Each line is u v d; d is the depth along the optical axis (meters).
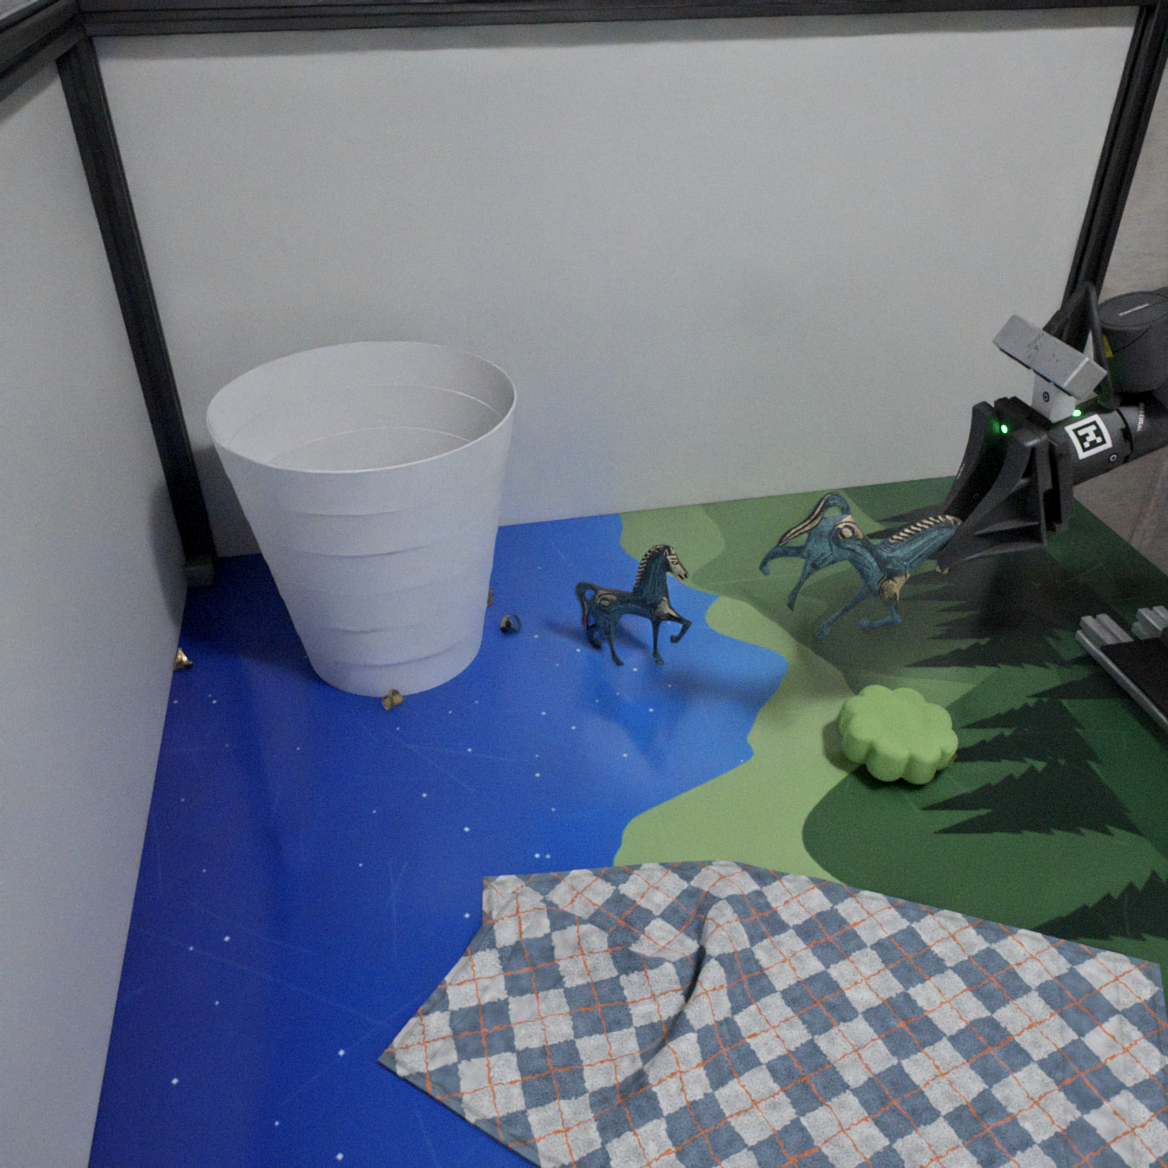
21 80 0.715
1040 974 0.783
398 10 0.959
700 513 1.343
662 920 0.824
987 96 1.141
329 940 0.814
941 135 1.155
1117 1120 0.693
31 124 0.828
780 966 0.789
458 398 1.080
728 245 1.174
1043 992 0.771
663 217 1.141
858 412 1.335
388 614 0.969
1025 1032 0.745
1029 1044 0.737
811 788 0.946
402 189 1.069
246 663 1.094
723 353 1.248
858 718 0.946
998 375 1.348
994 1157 0.673
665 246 1.160
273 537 0.929
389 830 0.906
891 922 0.822
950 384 1.340
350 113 1.019
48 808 0.682
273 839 0.898
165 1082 0.720
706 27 1.043
